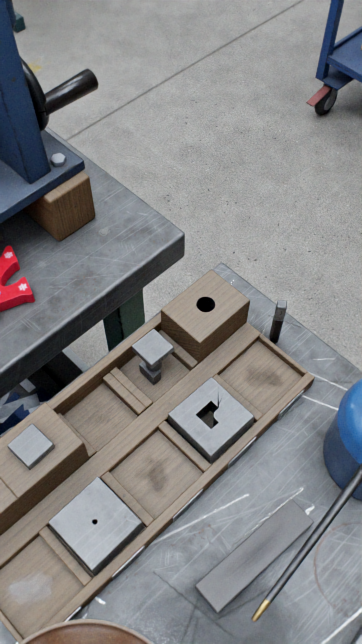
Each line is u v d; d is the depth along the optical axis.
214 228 1.766
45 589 0.453
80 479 0.490
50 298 0.601
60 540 0.472
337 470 0.489
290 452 0.520
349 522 0.489
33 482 0.453
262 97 2.078
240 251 1.723
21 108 0.525
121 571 0.462
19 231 0.646
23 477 0.455
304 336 0.580
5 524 0.460
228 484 0.505
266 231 1.762
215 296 0.543
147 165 1.899
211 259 1.707
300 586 0.463
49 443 0.462
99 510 0.465
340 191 1.848
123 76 2.133
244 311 0.549
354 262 1.706
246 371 0.551
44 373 1.093
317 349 0.573
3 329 0.582
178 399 0.527
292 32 2.284
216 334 0.534
